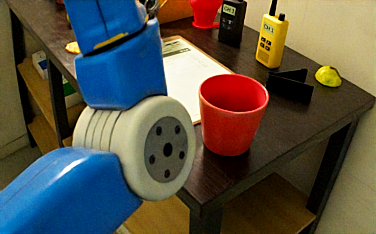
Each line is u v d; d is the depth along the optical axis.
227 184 0.557
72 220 0.252
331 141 0.907
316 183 1.002
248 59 0.849
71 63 0.733
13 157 1.644
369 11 0.747
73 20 0.257
